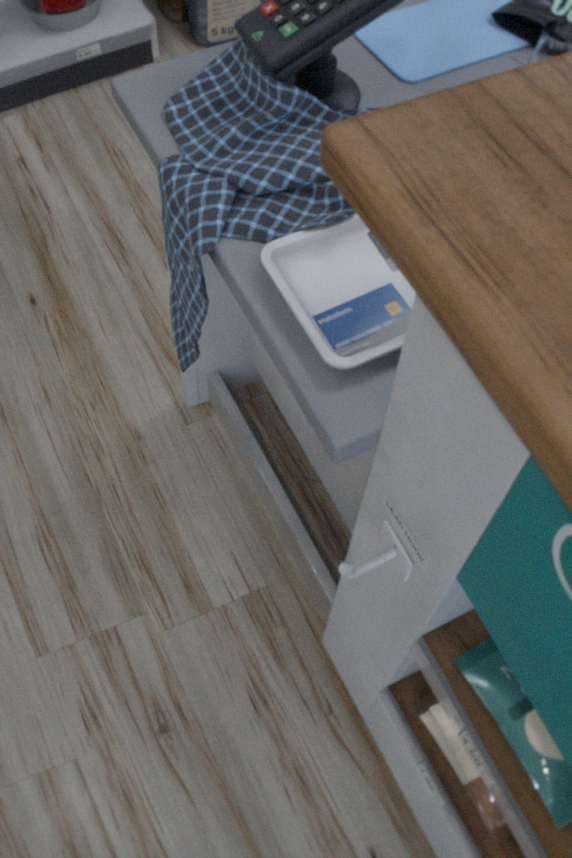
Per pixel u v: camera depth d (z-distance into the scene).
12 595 1.409
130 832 1.198
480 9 1.025
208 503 1.488
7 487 1.518
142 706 1.303
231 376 1.565
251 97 0.900
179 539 1.455
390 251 0.408
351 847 1.172
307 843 1.179
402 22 1.011
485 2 1.033
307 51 0.835
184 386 1.538
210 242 0.820
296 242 0.806
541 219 0.389
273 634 1.359
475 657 0.796
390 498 0.753
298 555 1.383
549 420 0.334
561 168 0.407
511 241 0.383
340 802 1.210
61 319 1.712
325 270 0.805
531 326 0.357
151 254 1.792
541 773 0.727
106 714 1.298
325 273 0.803
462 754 0.926
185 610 1.387
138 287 1.747
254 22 0.853
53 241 1.823
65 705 1.307
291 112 0.866
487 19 1.013
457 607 0.792
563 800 0.713
